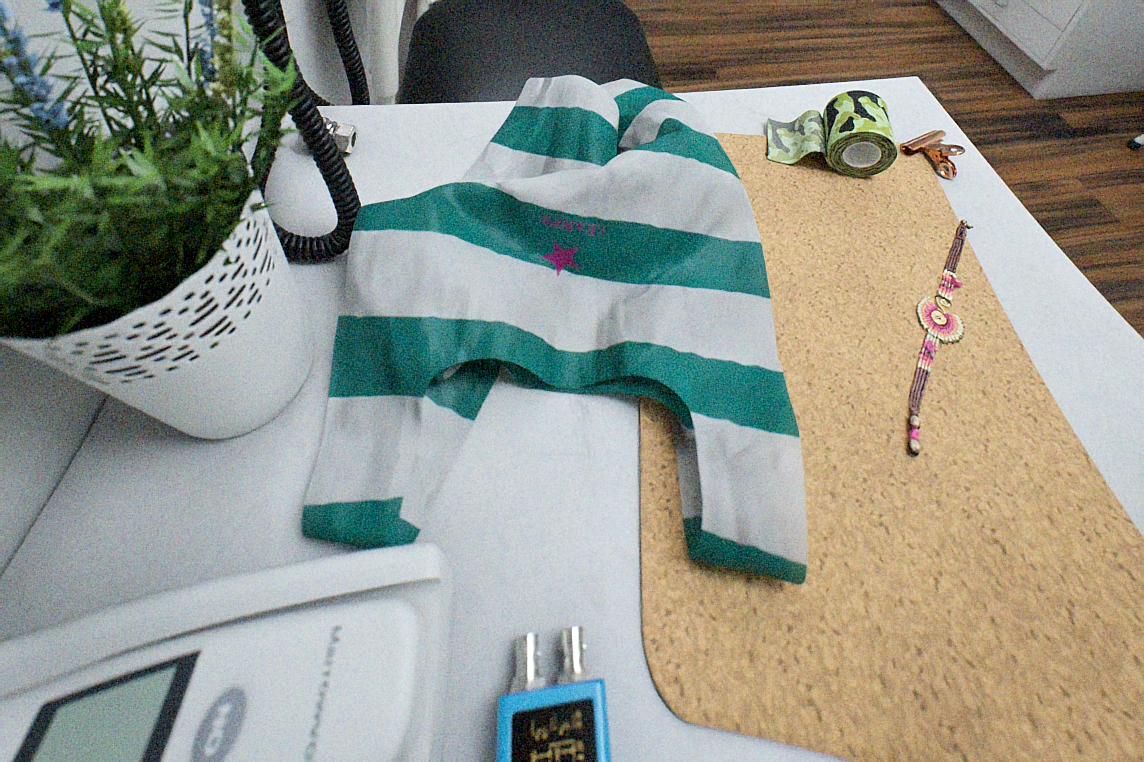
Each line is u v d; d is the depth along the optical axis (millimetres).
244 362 244
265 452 276
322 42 734
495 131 488
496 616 232
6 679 181
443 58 941
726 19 1883
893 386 314
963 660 229
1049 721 221
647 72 956
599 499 268
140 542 247
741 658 223
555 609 234
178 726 162
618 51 971
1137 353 337
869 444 288
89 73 227
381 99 682
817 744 210
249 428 277
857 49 1775
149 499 258
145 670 169
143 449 274
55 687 169
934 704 220
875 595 240
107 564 242
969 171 462
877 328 345
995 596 243
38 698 168
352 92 540
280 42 310
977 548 255
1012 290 370
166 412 237
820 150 447
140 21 345
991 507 268
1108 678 231
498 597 236
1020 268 384
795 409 304
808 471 278
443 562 209
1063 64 1507
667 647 224
